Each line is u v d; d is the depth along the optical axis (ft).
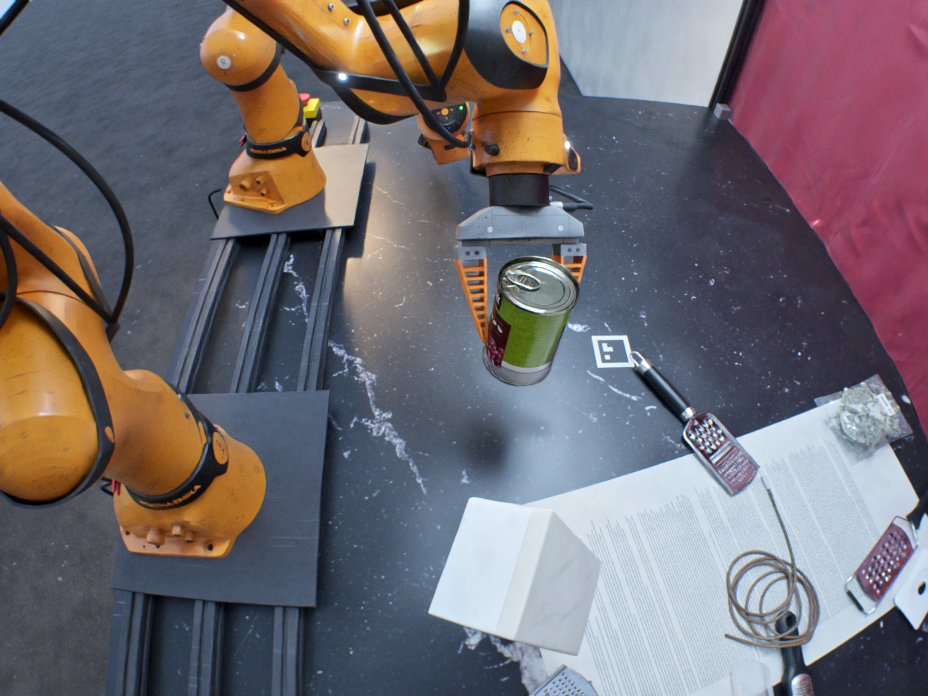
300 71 9.813
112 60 11.921
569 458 2.084
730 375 2.345
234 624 1.616
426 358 2.366
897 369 2.390
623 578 1.781
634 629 1.662
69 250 0.938
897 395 2.283
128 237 0.830
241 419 2.014
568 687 1.517
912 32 1.802
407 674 1.560
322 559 1.799
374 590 1.740
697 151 3.593
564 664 1.558
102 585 3.651
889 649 1.507
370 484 1.994
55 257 0.873
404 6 1.144
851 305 2.676
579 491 1.996
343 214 2.804
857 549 1.793
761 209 3.188
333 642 1.613
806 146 3.031
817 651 1.549
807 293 2.713
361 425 2.151
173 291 5.822
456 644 1.633
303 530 1.751
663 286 2.685
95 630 3.388
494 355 1.529
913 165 2.066
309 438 1.978
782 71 3.105
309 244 2.821
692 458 2.082
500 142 1.304
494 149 1.294
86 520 4.005
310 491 1.845
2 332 0.723
